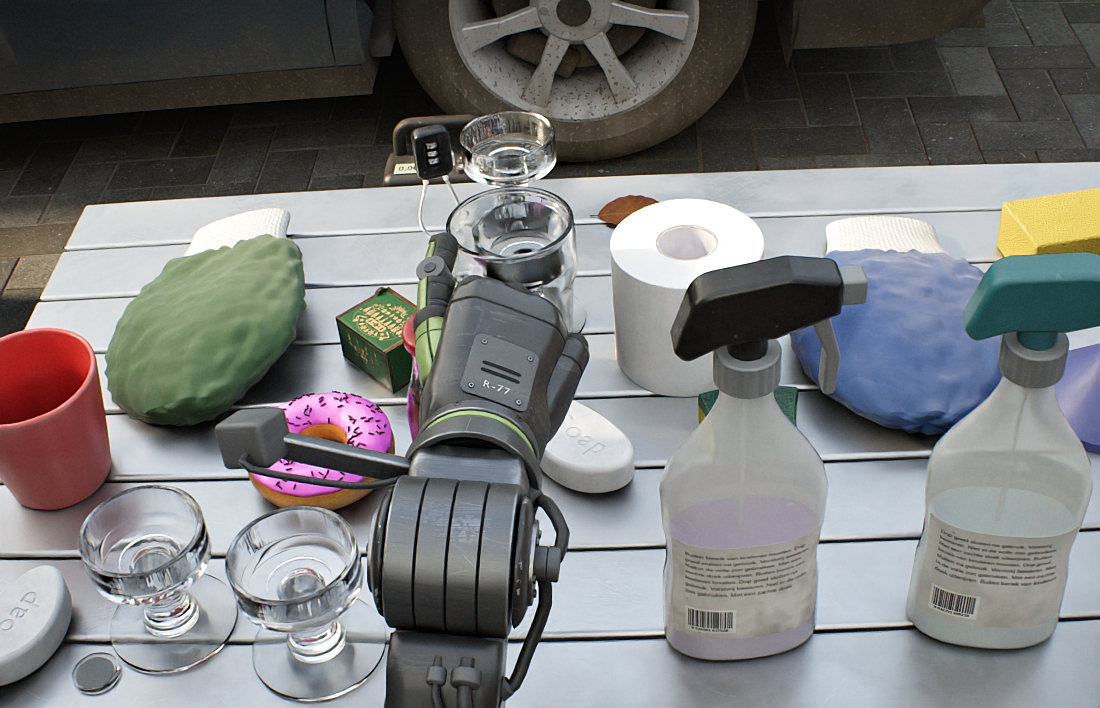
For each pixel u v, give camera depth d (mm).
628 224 1029
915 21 2417
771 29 3009
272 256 1126
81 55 2478
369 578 596
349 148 2745
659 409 1019
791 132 2672
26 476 949
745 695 821
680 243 1032
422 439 646
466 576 577
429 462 638
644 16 2426
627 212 1208
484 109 2527
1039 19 2977
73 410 929
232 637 884
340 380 1071
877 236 1120
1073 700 795
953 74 2808
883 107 2722
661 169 2601
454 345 704
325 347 1103
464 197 1252
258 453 615
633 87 2508
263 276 1100
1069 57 2838
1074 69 2805
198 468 1007
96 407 959
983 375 972
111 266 1214
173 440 1032
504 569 576
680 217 1032
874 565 890
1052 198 1109
